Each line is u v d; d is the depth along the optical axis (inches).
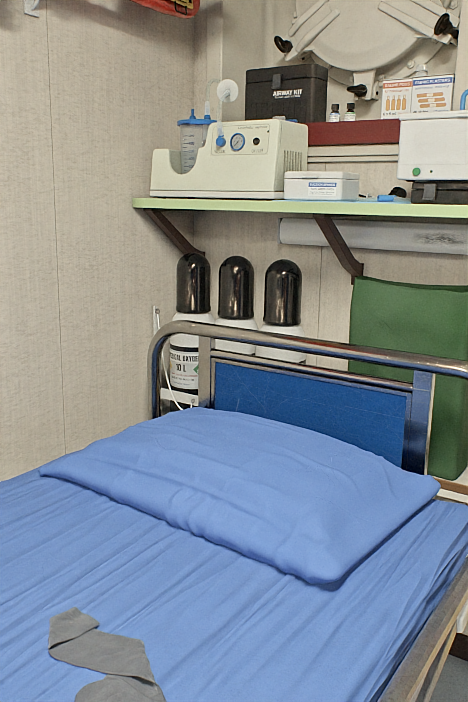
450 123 51.97
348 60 70.94
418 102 63.69
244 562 42.97
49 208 61.83
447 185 53.43
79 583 40.40
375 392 57.19
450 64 69.15
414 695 34.88
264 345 62.30
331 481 46.24
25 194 59.37
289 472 46.86
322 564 39.62
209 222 79.10
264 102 72.41
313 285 72.88
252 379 64.14
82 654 34.00
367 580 41.24
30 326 61.86
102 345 70.17
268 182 62.40
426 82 62.95
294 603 38.82
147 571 41.63
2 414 60.57
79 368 67.84
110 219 68.61
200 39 75.33
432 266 65.25
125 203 70.13
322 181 59.93
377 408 57.35
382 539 44.88
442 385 61.16
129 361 74.09
